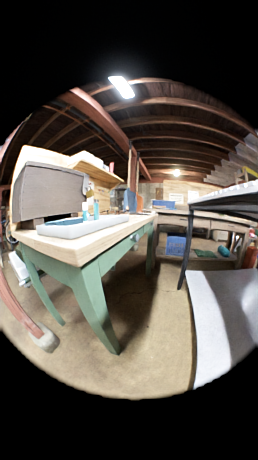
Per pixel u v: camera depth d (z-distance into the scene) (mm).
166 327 590
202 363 125
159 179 3538
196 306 531
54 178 284
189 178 3143
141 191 3836
